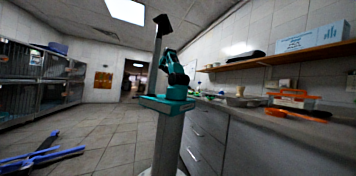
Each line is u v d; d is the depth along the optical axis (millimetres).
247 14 1047
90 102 2782
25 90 1222
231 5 1242
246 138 389
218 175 488
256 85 874
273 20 819
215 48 1460
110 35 2341
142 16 1581
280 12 781
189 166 735
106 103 2853
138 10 1454
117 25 1914
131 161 874
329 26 463
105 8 1477
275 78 756
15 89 1305
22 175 617
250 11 1020
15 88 1304
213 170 521
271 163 311
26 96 1348
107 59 2888
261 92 831
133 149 1029
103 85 2842
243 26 1073
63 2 1428
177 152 542
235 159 419
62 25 2086
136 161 879
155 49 622
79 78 2259
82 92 2470
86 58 2691
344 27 435
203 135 626
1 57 985
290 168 272
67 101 1996
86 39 2667
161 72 3580
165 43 2587
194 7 1322
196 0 1211
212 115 581
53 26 2162
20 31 1656
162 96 660
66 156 871
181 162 909
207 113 625
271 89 770
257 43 913
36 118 1553
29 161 682
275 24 802
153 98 546
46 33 2082
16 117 1242
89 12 1598
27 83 1243
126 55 3085
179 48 2866
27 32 1753
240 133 414
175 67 600
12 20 1541
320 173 229
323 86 552
